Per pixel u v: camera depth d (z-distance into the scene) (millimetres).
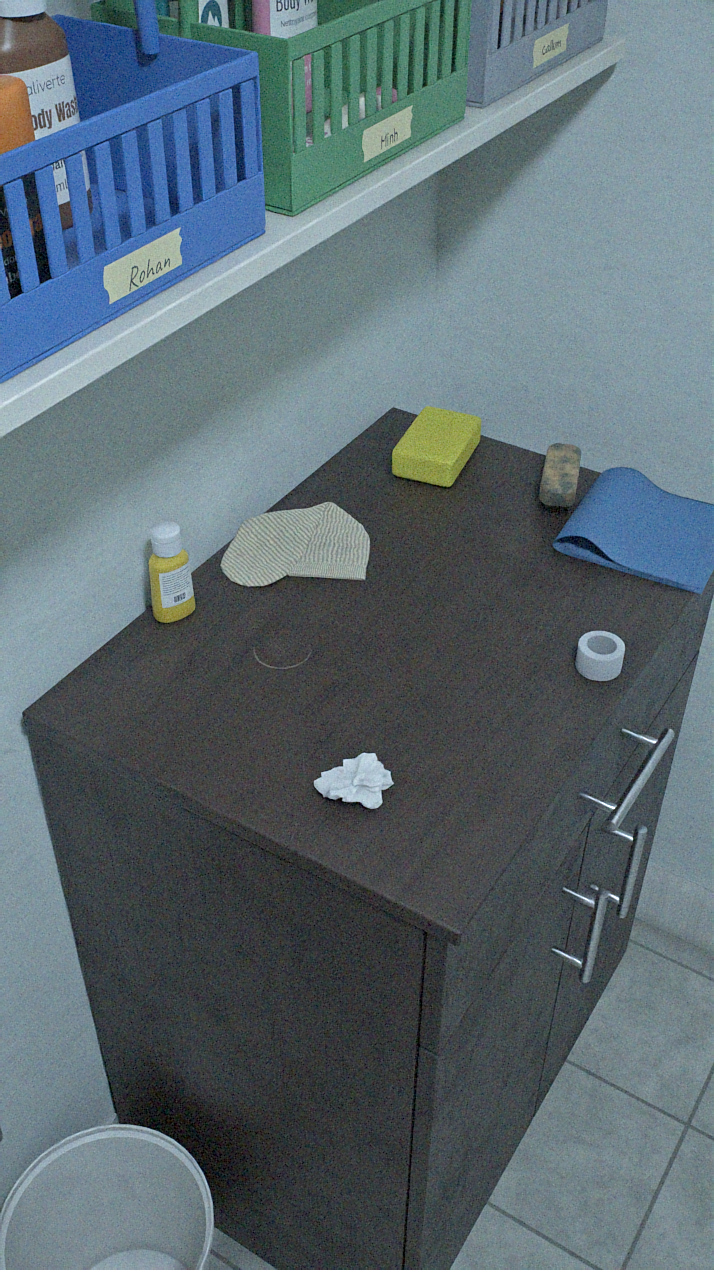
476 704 1043
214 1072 1241
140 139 810
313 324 1244
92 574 1077
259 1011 1110
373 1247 1267
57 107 749
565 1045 1554
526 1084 1404
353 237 1251
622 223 1278
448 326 1466
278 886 971
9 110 614
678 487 1416
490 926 984
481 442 1366
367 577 1178
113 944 1203
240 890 1007
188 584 1112
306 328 1235
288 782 974
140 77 782
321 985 1021
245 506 1255
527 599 1153
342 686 1060
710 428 1353
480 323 1439
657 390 1362
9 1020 1216
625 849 1416
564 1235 1494
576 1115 1612
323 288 1236
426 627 1121
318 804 957
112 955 1218
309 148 807
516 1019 1215
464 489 1294
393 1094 1058
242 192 762
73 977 1293
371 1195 1199
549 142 1273
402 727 1022
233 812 950
